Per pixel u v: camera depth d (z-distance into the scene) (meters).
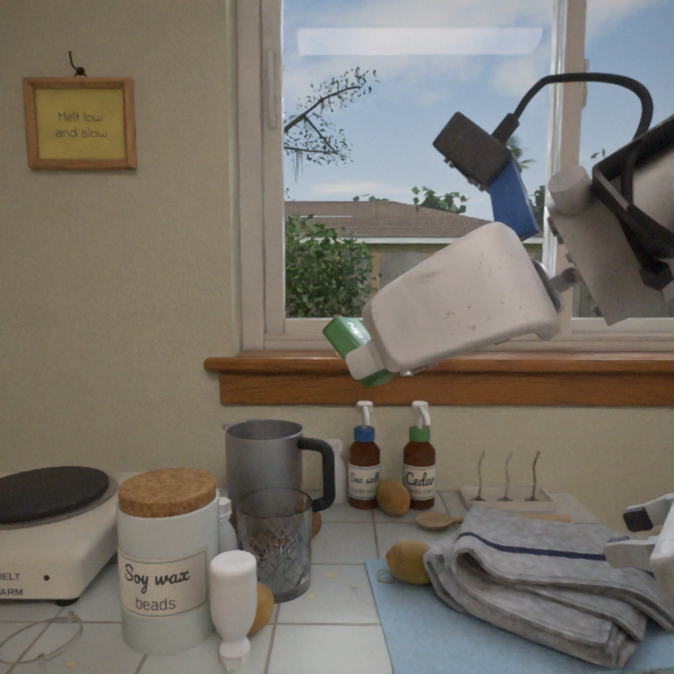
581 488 0.846
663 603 0.508
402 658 0.453
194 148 0.796
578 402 0.819
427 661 0.449
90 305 0.823
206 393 0.836
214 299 0.820
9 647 0.471
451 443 0.840
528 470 0.844
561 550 0.573
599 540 0.594
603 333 0.932
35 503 0.601
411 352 0.232
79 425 0.844
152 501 0.449
